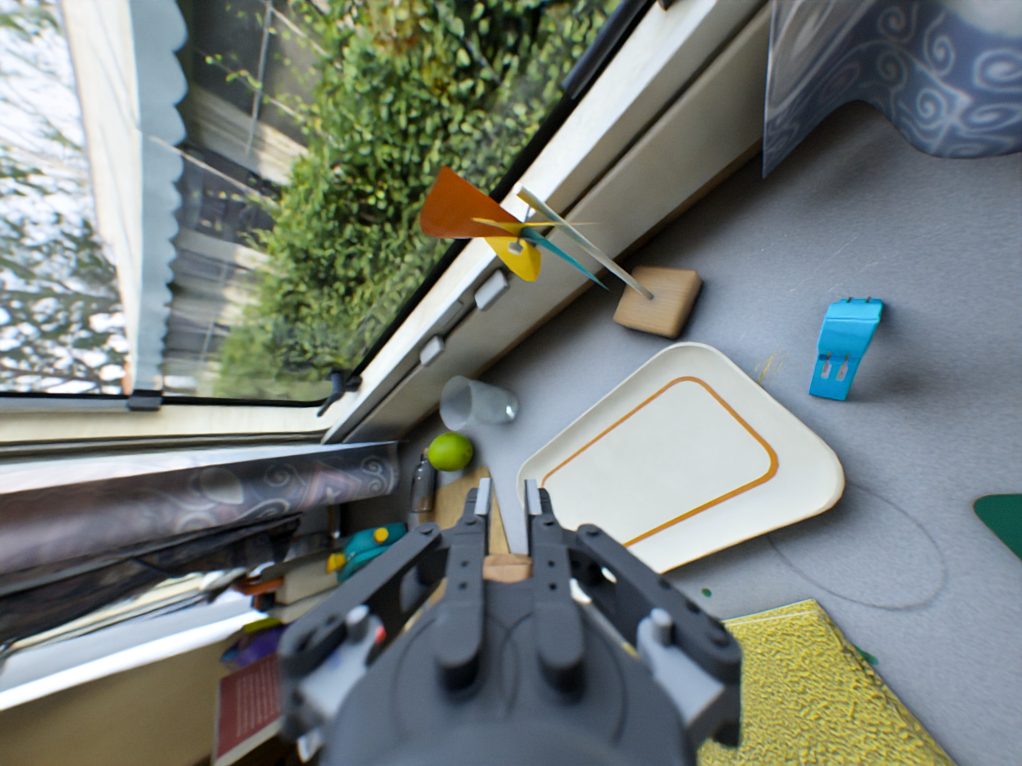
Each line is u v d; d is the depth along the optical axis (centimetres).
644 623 10.2
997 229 19.8
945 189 21.1
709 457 26.6
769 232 26.2
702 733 8.3
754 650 23.2
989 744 18.6
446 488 51.1
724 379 26.3
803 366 23.7
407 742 7.1
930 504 19.8
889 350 21.3
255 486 41.7
